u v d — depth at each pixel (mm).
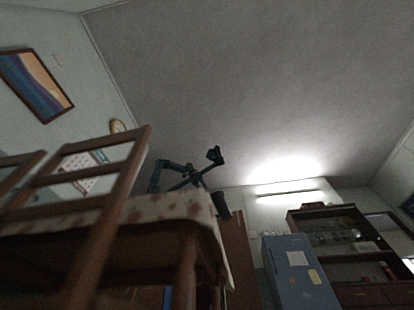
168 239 733
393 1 1660
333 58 1982
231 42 1870
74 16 1599
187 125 2555
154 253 837
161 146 2814
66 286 247
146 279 947
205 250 684
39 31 1237
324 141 2775
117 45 1879
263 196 3204
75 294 236
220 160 896
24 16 1147
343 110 2416
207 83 2155
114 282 966
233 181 3415
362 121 2536
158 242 753
